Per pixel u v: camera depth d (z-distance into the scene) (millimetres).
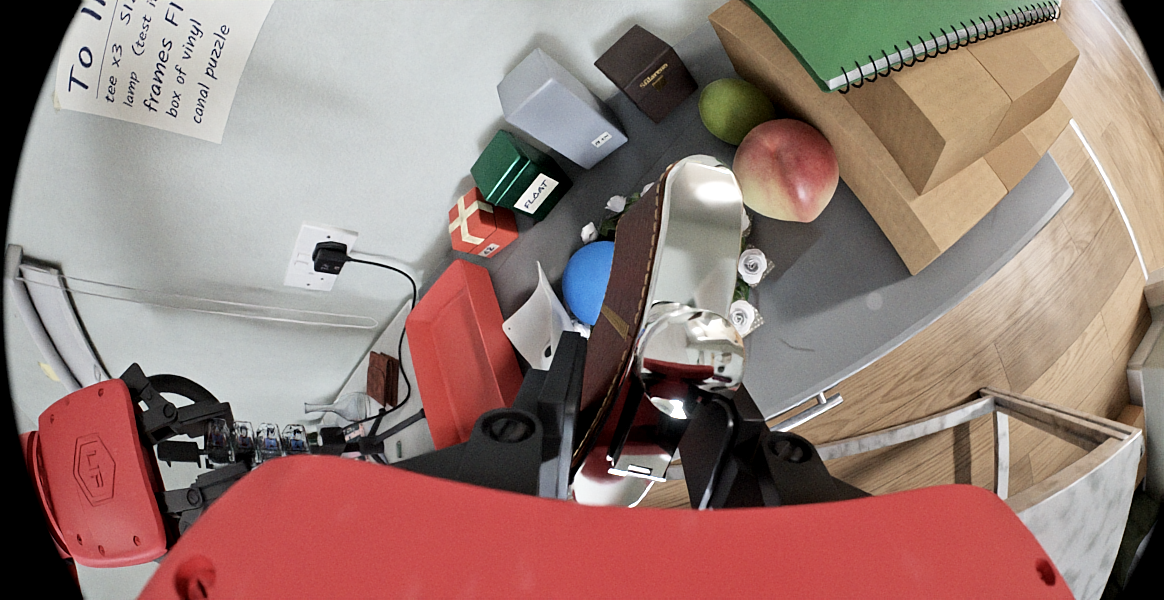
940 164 121
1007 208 167
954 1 79
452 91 337
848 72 120
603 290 311
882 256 237
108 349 235
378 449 525
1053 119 87
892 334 227
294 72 222
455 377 506
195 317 370
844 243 256
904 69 111
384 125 332
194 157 207
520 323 436
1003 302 601
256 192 299
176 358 399
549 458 62
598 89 413
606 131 359
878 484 760
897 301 227
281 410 809
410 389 581
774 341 282
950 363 692
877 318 236
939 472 656
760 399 282
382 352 668
